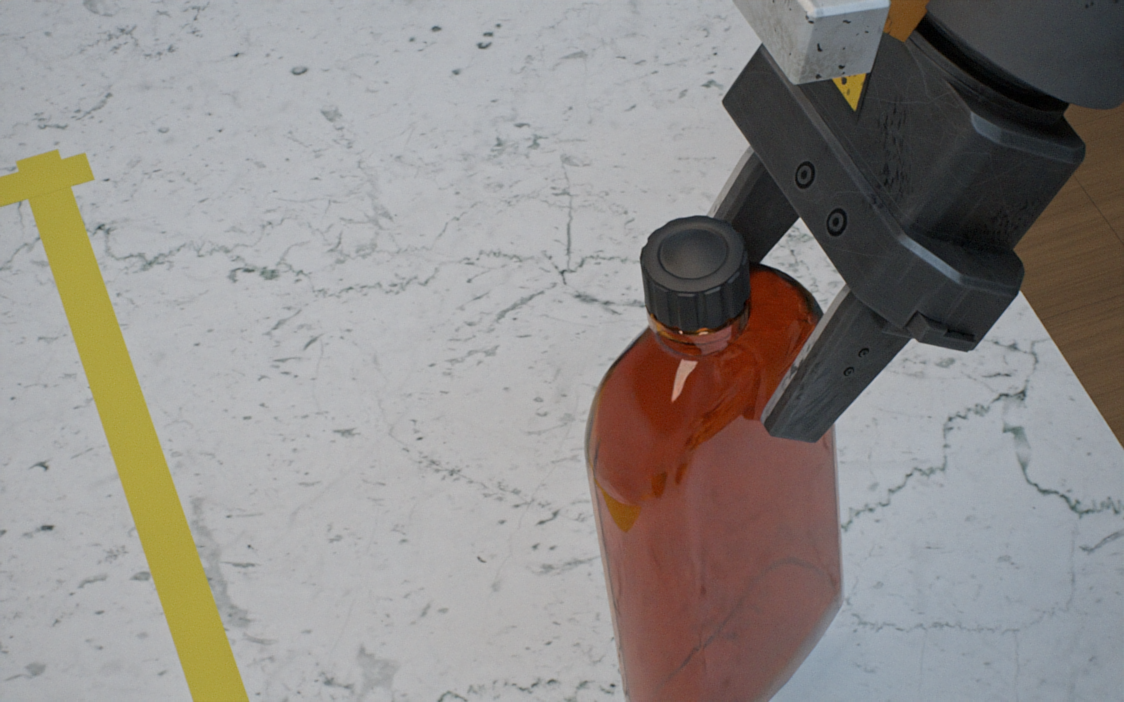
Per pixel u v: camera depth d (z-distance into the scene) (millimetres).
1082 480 1120
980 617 1078
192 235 1258
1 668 1101
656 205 1246
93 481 1163
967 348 868
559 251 1231
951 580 1092
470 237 1242
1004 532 1105
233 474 1159
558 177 1263
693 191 1250
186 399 1190
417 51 1330
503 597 1104
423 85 1313
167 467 1165
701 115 1283
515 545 1122
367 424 1172
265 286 1232
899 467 1132
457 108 1300
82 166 1294
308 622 1104
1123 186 2409
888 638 1075
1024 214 869
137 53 1346
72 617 1115
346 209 1261
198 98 1320
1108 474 1121
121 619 1113
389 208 1259
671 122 1282
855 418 1152
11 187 1289
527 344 1195
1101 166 2427
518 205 1253
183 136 1303
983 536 1105
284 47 1340
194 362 1204
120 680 1092
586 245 1233
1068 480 1120
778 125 895
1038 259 2358
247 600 1114
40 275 1248
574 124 1286
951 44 852
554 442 1157
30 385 1203
